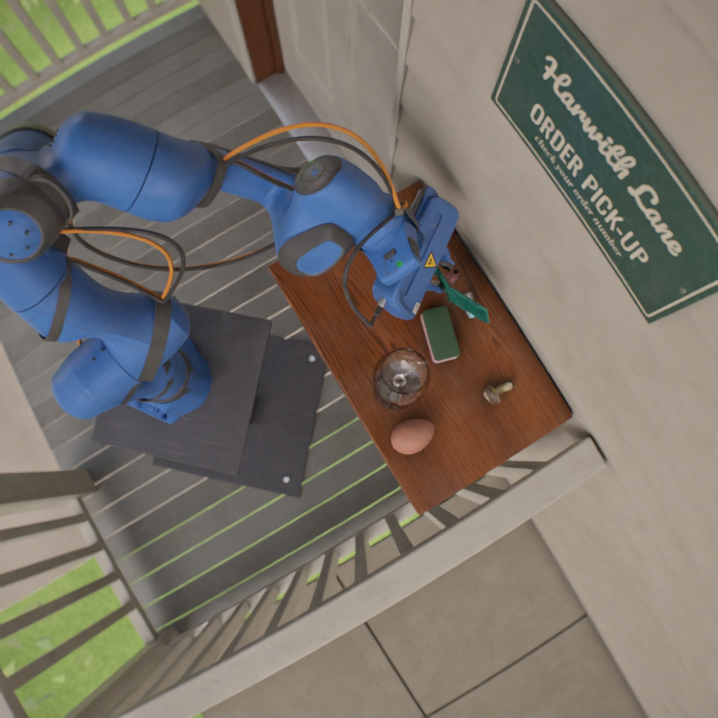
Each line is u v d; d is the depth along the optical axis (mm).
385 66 1296
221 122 2091
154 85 2117
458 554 1012
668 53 425
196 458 1235
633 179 540
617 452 974
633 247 604
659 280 591
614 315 751
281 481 1905
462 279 1099
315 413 1934
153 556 1883
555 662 1833
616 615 1519
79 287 783
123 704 1172
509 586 1869
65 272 760
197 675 986
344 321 1089
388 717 1811
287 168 870
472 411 1066
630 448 907
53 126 2098
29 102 2115
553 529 1709
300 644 991
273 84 2107
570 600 1860
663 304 608
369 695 1821
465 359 1079
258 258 2019
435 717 1811
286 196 850
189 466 1911
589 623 1850
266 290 2007
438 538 1017
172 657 1523
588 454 1035
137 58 2136
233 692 979
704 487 747
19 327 1989
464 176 937
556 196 713
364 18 1235
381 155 1708
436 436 1060
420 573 1008
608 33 469
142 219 2041
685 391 675
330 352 1081
